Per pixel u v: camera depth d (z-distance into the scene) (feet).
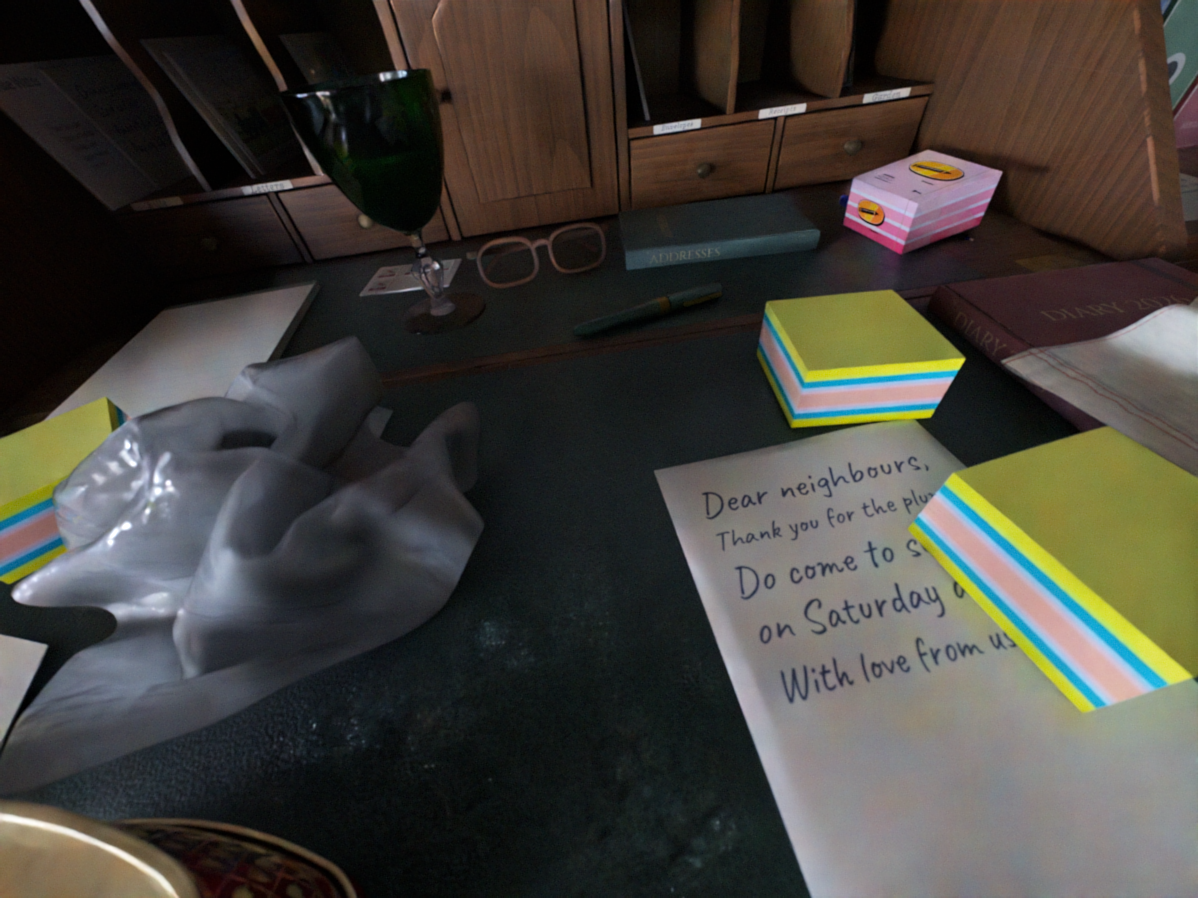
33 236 1.263
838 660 0.526
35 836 0.293
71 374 1.239
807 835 0.424
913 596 0.571
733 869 0.413
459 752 0.502
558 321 1.171
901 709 0.485
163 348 1.234
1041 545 0.464
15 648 0.634
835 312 0.830
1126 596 0.422
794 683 0.514
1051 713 0.472
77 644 0.646
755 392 0.889
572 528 0.702
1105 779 0.431
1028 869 0.392
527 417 0.906
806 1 1.567
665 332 1.082
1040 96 1.218
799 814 0.435
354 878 0.417
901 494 0.677
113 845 0.280
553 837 0.442
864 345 0.748
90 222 1.425
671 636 0.569
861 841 0.415
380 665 0.580
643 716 0.509
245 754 0.522
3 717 0.567
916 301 1.066
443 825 0.458
